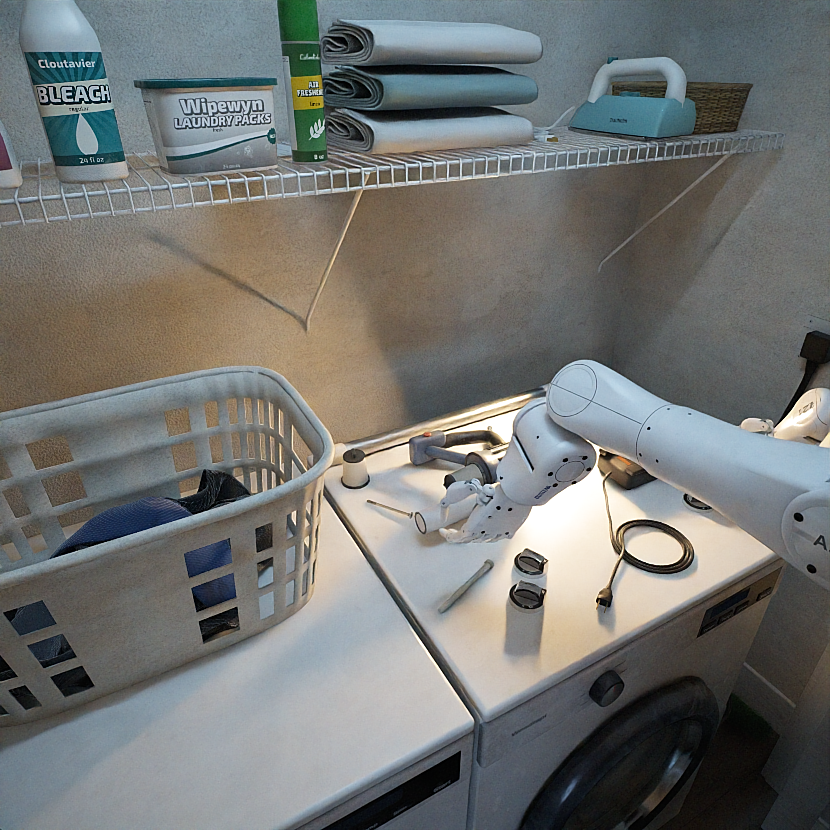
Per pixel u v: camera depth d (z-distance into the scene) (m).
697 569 1.027
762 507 0.500
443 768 0.800
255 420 1.113
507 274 1.639
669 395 1.842
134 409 1.031
